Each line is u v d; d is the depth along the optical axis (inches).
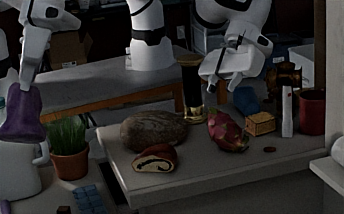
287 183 55.07
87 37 145.04
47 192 59.11
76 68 81.32
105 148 59.31
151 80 73.50
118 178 53.92
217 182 51.63
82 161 60.71
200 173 52.20
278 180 54.62
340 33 48.64
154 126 56.58
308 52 141.70
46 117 67.17
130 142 56.40
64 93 71.52
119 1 174.85
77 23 44.73
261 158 53.97
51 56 135.28
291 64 60.59
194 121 62.59
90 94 70.36
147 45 76.54
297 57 135.33
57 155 60.06
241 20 58.42
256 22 58.66
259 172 52.67
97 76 76.96
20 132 42.05
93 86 73.15
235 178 52.08
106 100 70.10
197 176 51.81
